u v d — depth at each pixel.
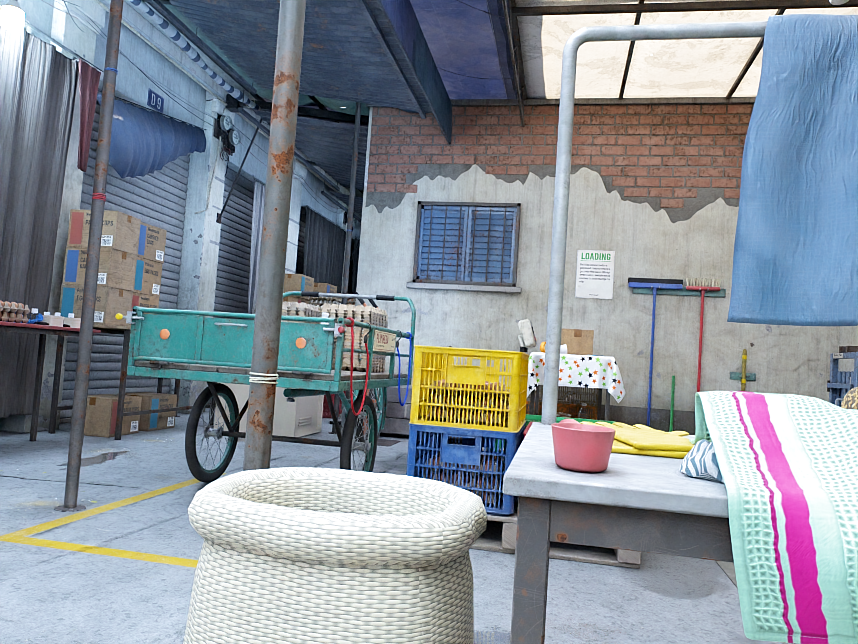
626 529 0.516
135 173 5.309
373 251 6.099
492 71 5.552
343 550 0.703
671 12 4.350
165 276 6.616
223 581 0.749
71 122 4.798
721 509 0.491
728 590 2.232
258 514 0.733
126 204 5.970
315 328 2.704
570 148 1.036
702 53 4.790
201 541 2.386
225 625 0.740
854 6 4.016
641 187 5.683
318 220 9.704
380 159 6.138
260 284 1.254
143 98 5.929
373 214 6.122
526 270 5.823
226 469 3.827
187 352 2.804
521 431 2.834
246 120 7.429
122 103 5.346
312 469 0.997
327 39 4.657
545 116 5.875
